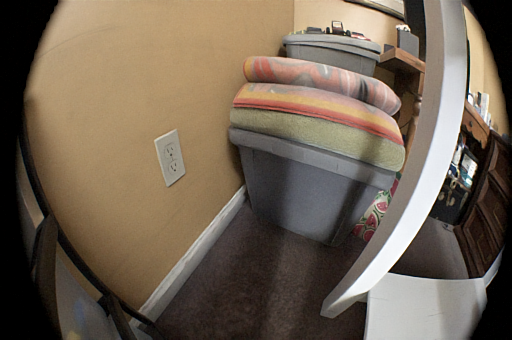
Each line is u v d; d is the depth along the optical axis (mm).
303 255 522
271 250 543
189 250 431
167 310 309
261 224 644
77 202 100
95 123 126
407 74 491
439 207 477
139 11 125
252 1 419
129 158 215
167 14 186
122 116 181
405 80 527
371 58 491
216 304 367
